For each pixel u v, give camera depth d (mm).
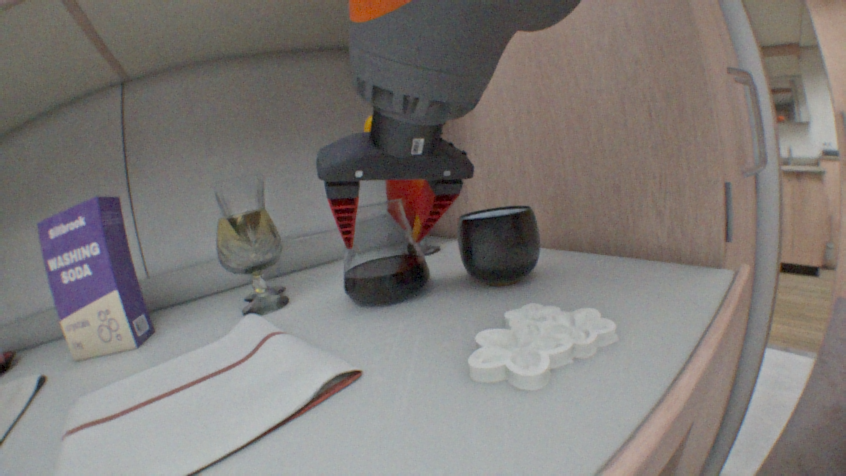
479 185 537
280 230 585
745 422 749
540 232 444
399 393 175
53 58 196
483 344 195
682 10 192
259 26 424
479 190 541
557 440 118
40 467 69
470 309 280
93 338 257
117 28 247
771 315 450
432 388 175
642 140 281
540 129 396
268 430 148
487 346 192
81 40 213
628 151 299
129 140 417
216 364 224
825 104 1108
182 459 115
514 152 448
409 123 214
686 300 200
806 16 705
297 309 359
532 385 155
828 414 106
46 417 121
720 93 236
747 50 369
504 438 127
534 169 424
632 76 267
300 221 603
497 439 127
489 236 291
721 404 446
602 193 342
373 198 675
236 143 526
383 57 165
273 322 326
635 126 283
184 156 479
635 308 213
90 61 270
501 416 141
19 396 123
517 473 106
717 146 214
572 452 109
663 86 242
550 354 169
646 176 289
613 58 278
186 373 210
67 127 333
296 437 144
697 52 199
